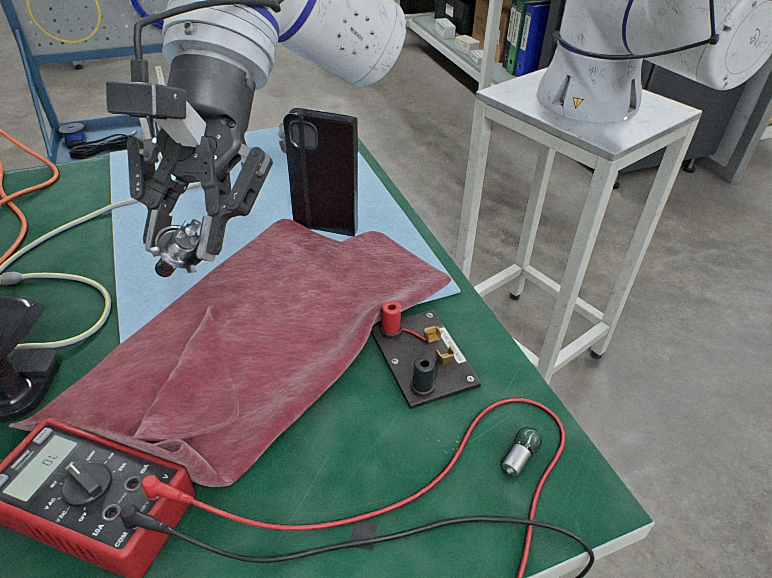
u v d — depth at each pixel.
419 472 0.478
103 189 0.802
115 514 0.407
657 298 1.771
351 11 0.565
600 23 0.966
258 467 0.478
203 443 0.489
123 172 0.830
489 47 2.416
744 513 1.243
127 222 0.735
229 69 0.490
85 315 0.612
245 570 0.415
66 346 0.577
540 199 1.511
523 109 1.101
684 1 0.788
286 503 0.455
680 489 1.284
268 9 0.503
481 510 0.453
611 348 1.607
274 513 0.448
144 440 0.471
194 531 0.436
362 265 0.671
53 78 3.004
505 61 2.739
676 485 1.291
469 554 0.427
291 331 0.586
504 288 1.794
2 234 0.718
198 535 0.434
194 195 0.787
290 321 0.596
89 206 0.769
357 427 0.510
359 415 0.520
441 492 0.464
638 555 1.171
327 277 0.652
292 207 0.715
